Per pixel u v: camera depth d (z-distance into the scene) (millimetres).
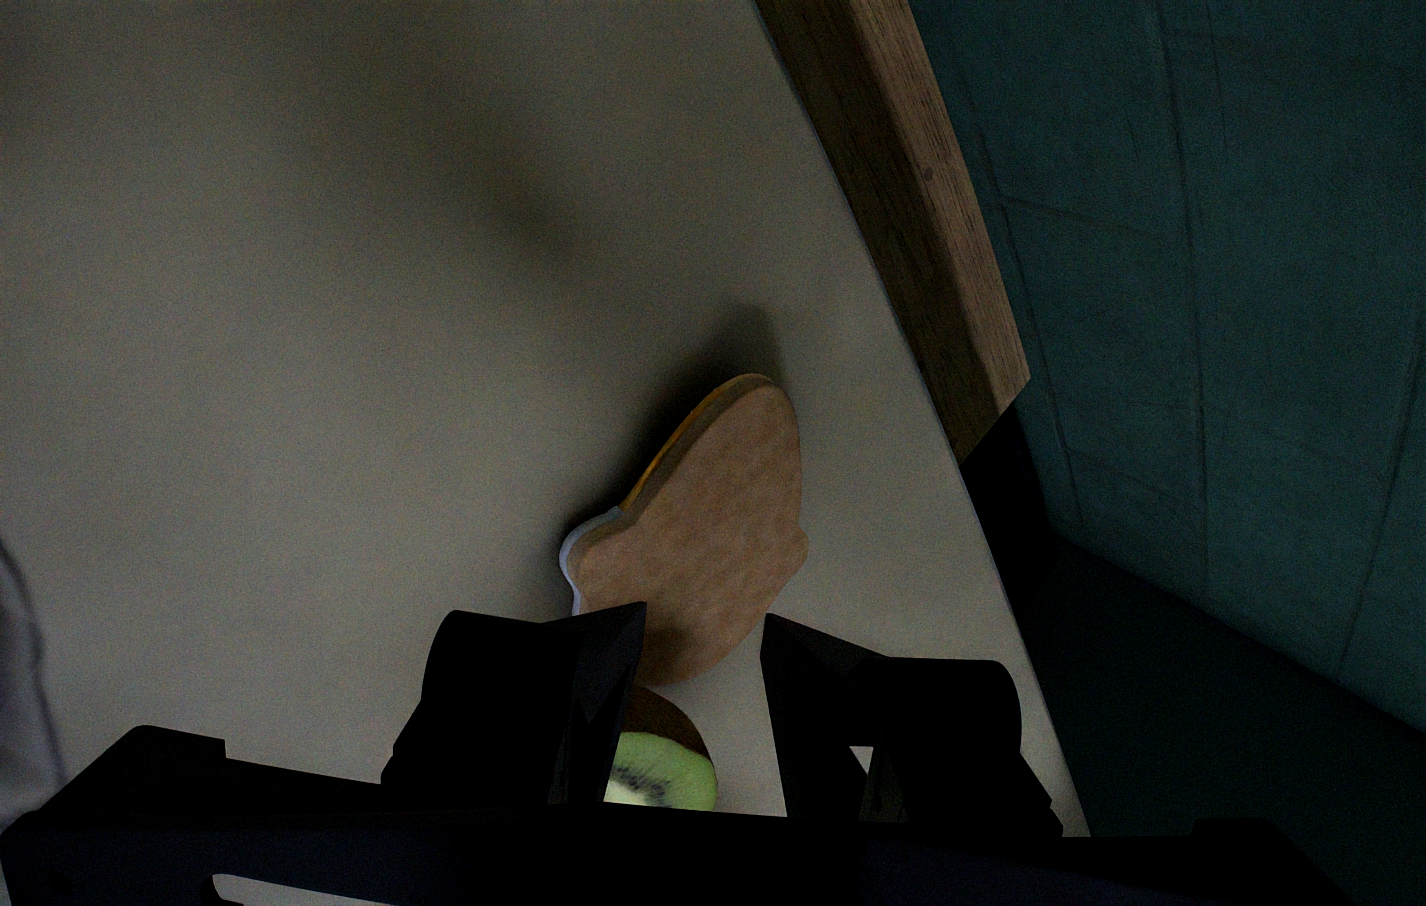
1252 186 587
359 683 214
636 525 232
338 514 194
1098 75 620
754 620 283
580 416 226
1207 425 847
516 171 189
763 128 224
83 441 152
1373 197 510
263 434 176
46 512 152
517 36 176
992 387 883
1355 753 944
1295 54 478
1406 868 839
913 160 686
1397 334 574
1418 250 509
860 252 264
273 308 168
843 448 295
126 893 72
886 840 72
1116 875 75
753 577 272
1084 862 76
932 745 113
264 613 191
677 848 72
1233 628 1115
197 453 168
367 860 71
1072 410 1029
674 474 232
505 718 109
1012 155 767
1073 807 659
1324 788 941
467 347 199
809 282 256
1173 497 998
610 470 239
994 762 111
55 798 78
